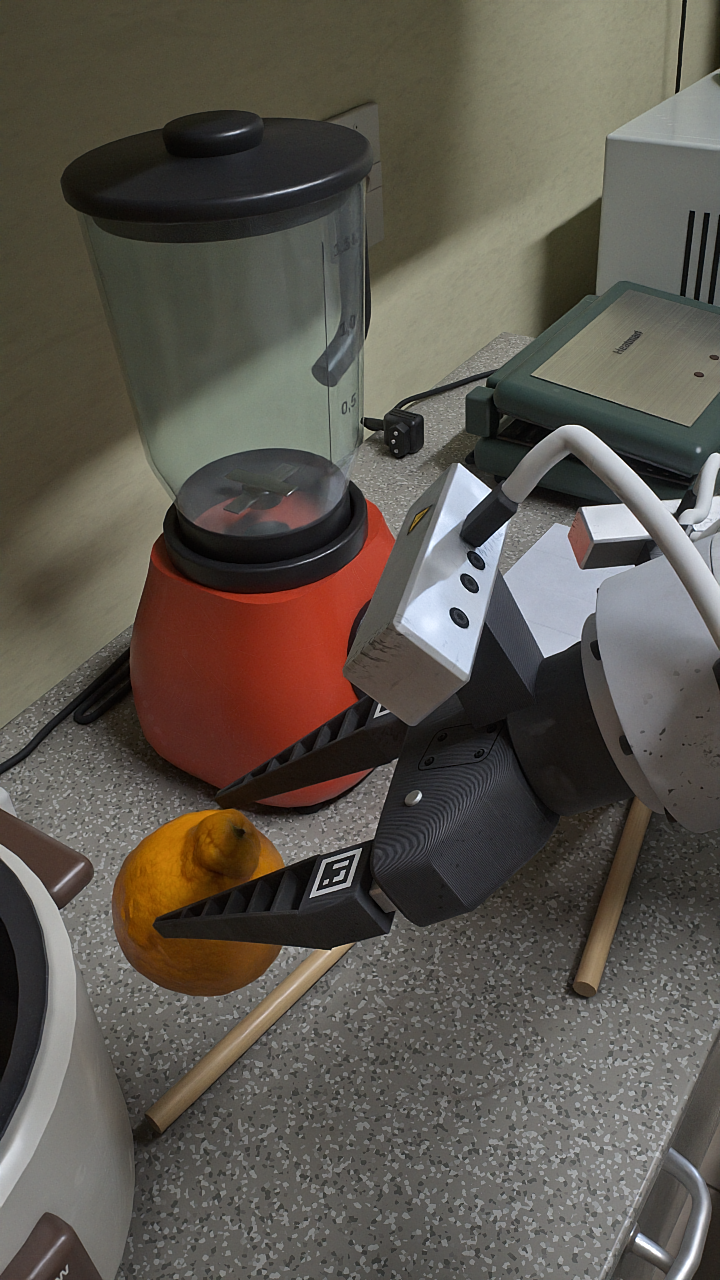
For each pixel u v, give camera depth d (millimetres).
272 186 480
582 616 830
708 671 270
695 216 1130
